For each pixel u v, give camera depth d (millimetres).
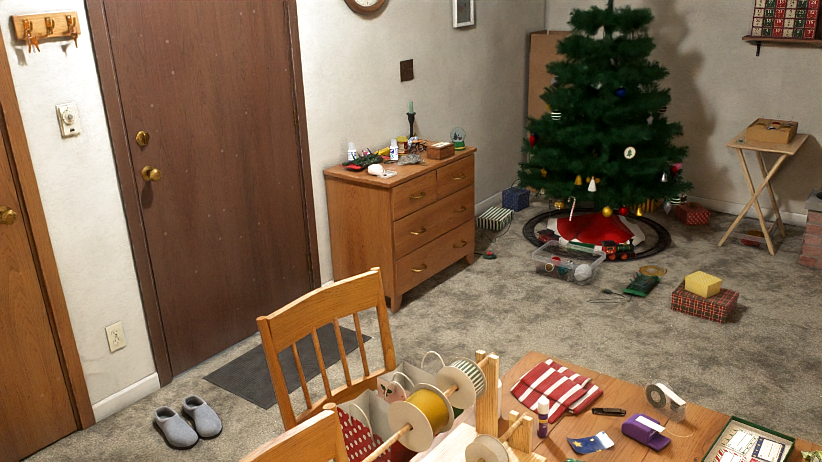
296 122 3327
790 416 2652
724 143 4635
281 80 3210
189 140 2873
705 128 4682
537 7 5022
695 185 4846
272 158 3262
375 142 3849
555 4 5067
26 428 2543
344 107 3590
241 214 3178
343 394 1835
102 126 2554
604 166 3883
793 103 4299
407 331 3385
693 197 4874
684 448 1394
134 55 2600
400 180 3351
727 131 4599
